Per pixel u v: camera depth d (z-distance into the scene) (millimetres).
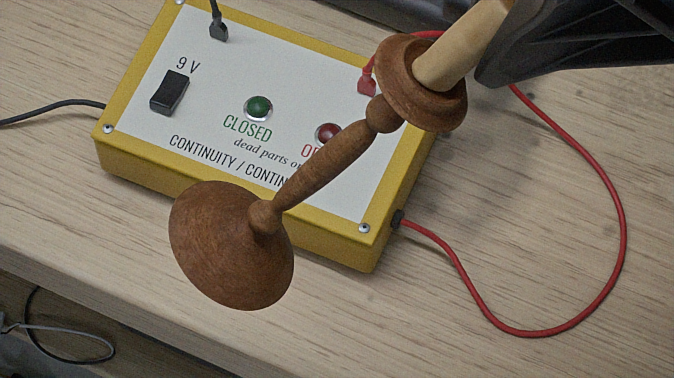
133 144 859
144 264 877
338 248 854
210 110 867
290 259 734
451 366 852
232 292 709
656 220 886
